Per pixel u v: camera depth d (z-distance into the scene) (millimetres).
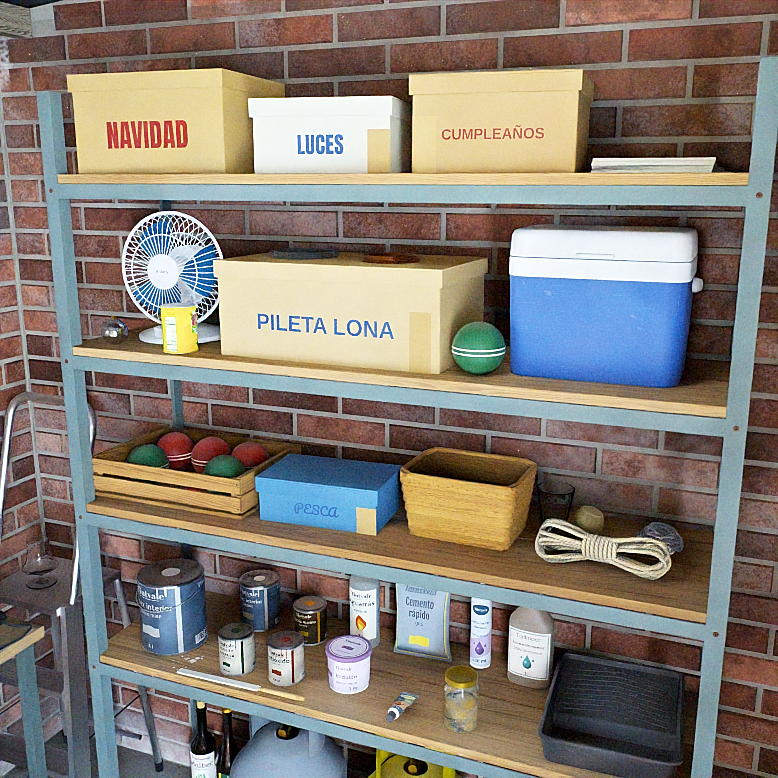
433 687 1979
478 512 1748
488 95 1513
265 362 1763
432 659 2095
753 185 1330
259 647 2147
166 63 2130
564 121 1485
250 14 2016
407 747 1813
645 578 1642
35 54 2276
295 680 1988
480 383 1582
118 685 2683
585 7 1735
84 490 2007
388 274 1643
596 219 1817
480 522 1753
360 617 2115
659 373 1542
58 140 1835
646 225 1782
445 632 2054
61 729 2813
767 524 1821
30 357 2525
